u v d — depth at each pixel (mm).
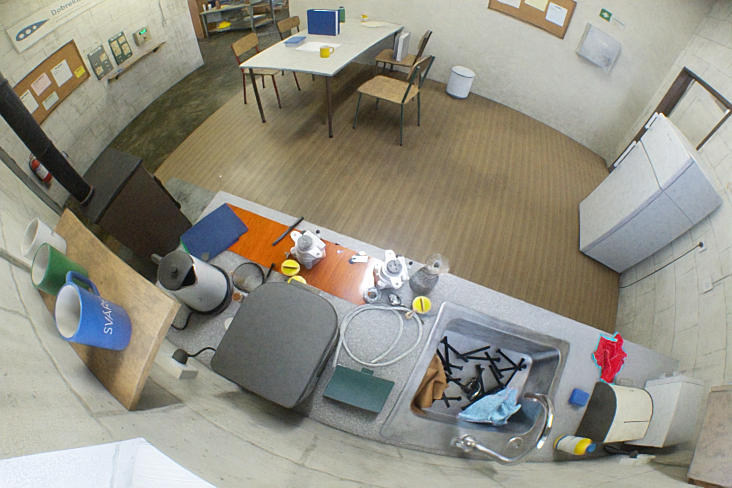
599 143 2375
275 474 270
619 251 1593
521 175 2226
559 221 2033
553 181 2228
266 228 941
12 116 292
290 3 2234
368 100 2583
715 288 540
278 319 507
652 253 1349
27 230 229
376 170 2166
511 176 2211
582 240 1866
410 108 2546
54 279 209
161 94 2842
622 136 2042
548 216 2048
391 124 2418
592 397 654
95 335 199
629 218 1290
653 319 1136
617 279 1802
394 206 2027
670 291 1033
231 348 474
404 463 499
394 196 2064
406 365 764
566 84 1997
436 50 2434
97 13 875
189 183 2099
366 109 2511
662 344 916
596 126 2207
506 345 912
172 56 2531
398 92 1977
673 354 752
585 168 2370
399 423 681
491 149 2344
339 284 865
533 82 2234
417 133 2377
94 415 150
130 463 149
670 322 921
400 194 2074
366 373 695
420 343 794
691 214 816
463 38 2137
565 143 2523
